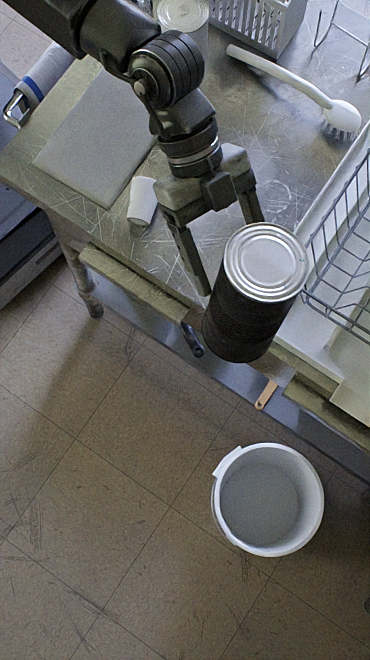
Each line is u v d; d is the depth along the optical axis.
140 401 1.996
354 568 1.884
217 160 0.847
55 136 1.213
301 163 1.202
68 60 1.317
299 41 1.259
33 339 2.041
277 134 1.215
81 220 1.179
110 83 1.235
